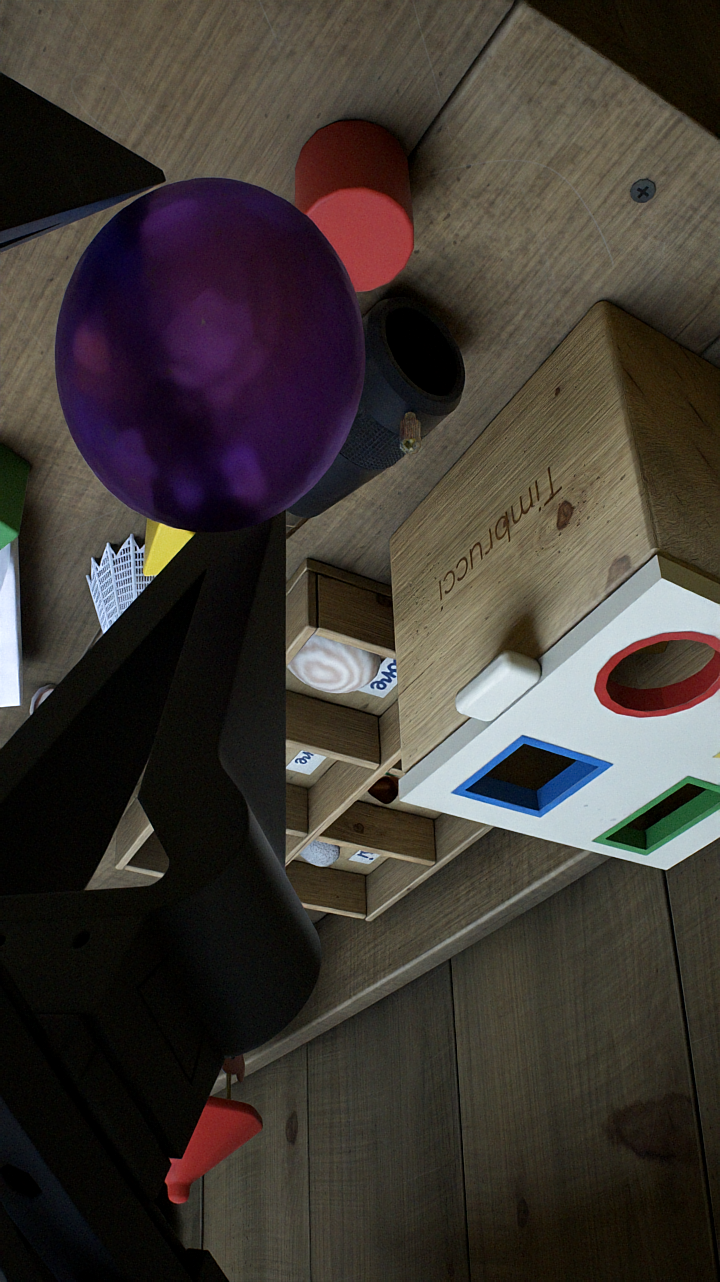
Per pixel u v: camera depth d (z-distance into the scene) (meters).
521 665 0.386
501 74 0.343
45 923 0.117
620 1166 0.555
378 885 0.758
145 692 0.155
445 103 0.354
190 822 0.120
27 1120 0.094
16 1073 0.094
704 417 0.412
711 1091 0.517
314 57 0.337
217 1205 0.934
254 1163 0.896
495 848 0.681
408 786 0.449
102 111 0.347
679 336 0.428
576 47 0.336
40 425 0.453
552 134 0.360
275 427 0.140
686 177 0.372
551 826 0.475
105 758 0.151
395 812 0.702
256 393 0.137
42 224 0.128
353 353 0.147
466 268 0.402
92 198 0.131
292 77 0.342
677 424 0.398
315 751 0.589
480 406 0.455
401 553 0.500
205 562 0.164
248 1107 0.742
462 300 0.413
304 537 0.513
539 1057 0.632
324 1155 0.806
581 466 0.398
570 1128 0.594
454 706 0.434
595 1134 0.577
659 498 0.368
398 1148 0.729
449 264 0.400
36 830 0.143
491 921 0.676
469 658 0.432
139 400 0.137
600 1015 0.598
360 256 0.354
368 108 0.351
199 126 0.354
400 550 0.501
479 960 0.706
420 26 0.330
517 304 0.415
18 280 0.397
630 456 0.375
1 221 0.108
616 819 0.474
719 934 0.539
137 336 0.135
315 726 0.593
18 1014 0.096
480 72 0.342
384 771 0.606
